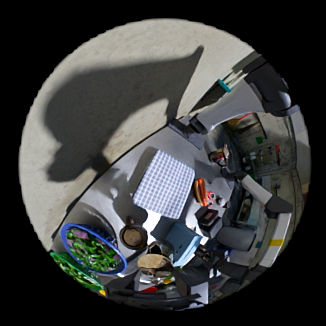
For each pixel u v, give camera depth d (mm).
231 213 1591
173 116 340
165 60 53
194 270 671
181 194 222
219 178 408
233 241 806
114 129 137
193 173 250
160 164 219
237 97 73
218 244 1243
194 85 168
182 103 260
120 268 90
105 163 220
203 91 248
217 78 166
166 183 216
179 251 149
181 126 359
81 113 51
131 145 285
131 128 187
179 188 225
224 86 182
